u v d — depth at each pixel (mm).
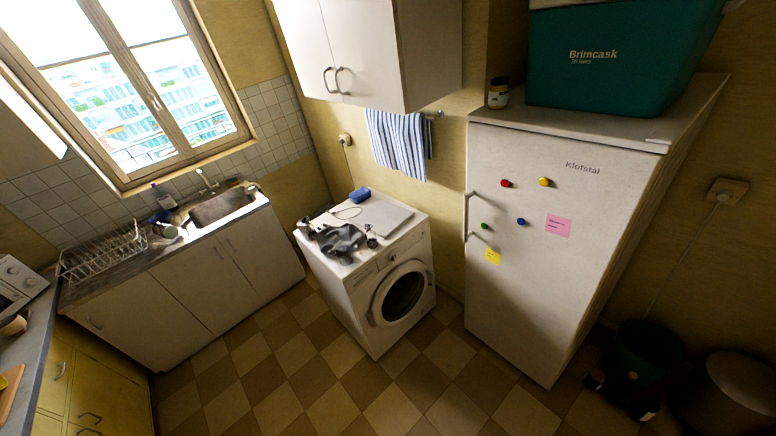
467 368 1709
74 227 1810
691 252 1216
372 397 1680
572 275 1008
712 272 1196
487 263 1335
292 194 2706
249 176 2378
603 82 771
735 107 921
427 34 934
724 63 892
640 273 1423
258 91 2170
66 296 1531
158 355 1898
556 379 1506
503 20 990
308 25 1176
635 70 710
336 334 2045
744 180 990
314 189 2839
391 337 1834
